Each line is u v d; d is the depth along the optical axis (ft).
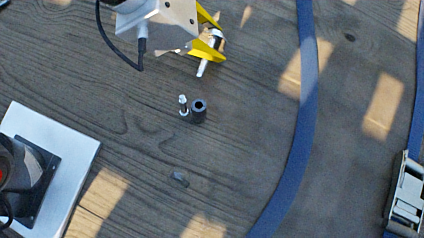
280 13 1.431
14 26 1.443
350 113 1.322
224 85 1.349
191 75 1.360
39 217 1.168
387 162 1.257
